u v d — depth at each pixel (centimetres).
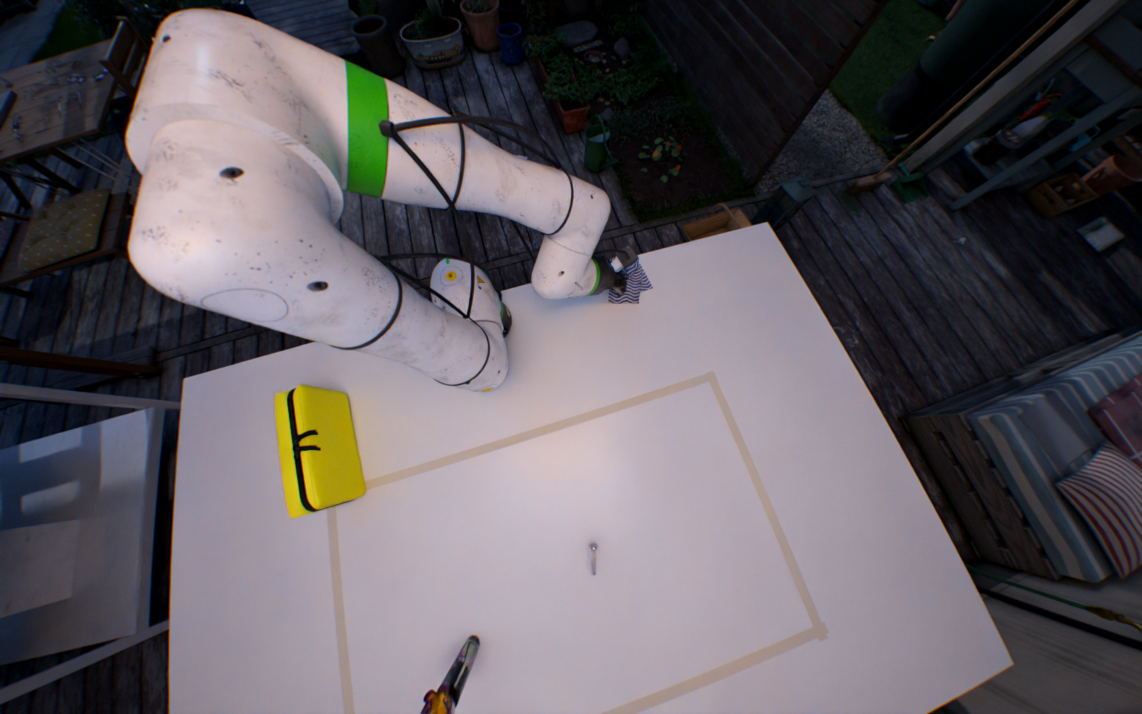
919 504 67.5
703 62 205.5
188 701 56.5
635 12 250.4
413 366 39.6
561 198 44.1
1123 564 94.8
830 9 125.1
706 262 88.1
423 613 62.0
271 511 68.1
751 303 83.9
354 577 64.0
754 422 73.9
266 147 19.4
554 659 59.4
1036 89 148.7
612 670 58.8
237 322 176.6
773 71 159.7
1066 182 200.8
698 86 217.5
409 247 191.9
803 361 78.6
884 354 167.9
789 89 154.6
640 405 75.4
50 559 110.2
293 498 55.4
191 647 59.5
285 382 77.6
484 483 70.0
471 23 234.0
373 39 218.6
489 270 186.4
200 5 290.2
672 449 72.1
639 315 83.0
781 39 149.9
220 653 59.3
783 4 143.0
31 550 106.1
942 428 137.4
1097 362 127.5
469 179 35.1
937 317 174.9
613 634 60.7
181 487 69.6
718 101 203.9
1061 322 173.5
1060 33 129.0
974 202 202.7
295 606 62.2
